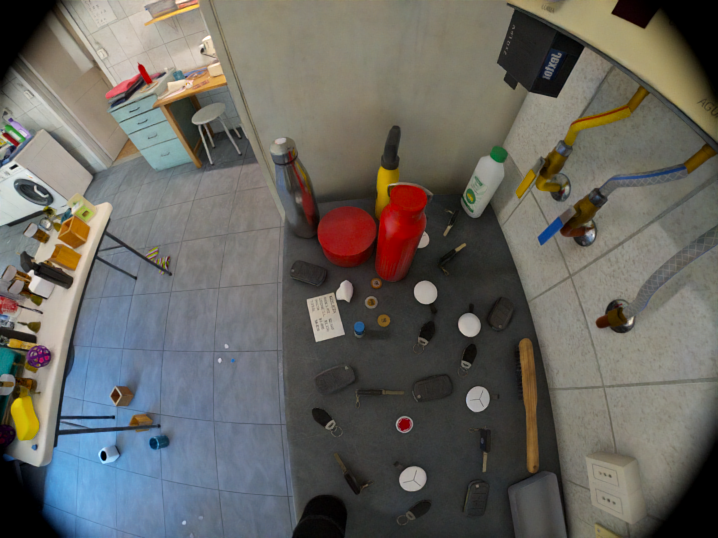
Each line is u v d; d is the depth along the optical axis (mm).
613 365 259
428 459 370
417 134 482
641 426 195
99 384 1164
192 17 1189
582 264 329
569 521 272
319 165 541
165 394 1181
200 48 1407
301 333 479
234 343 1335
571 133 237
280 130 441
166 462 998
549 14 121
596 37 95
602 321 236
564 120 308
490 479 342
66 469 872
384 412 413
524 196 469
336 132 464
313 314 494
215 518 881
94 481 873
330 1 240
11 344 464
